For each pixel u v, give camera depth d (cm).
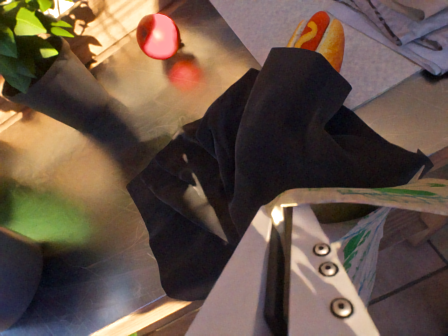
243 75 30.5
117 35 48.5
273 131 20.0
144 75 40.3
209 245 22.7
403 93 22.6
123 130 36.1
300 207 6.7
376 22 25.7
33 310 28.1
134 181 30.5
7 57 25.1
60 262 29.7
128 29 48.4
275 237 6.2
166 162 27.9
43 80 31.8
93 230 29.9
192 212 23.5
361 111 23.4
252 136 20.7
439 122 20.4
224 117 27.3
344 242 12.1
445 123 20.2
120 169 32.8
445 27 22.2
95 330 24.1
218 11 39.7
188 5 44.7
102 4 44.1
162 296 23.0
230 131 27.1
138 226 27.6
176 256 24.0
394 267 86.2
